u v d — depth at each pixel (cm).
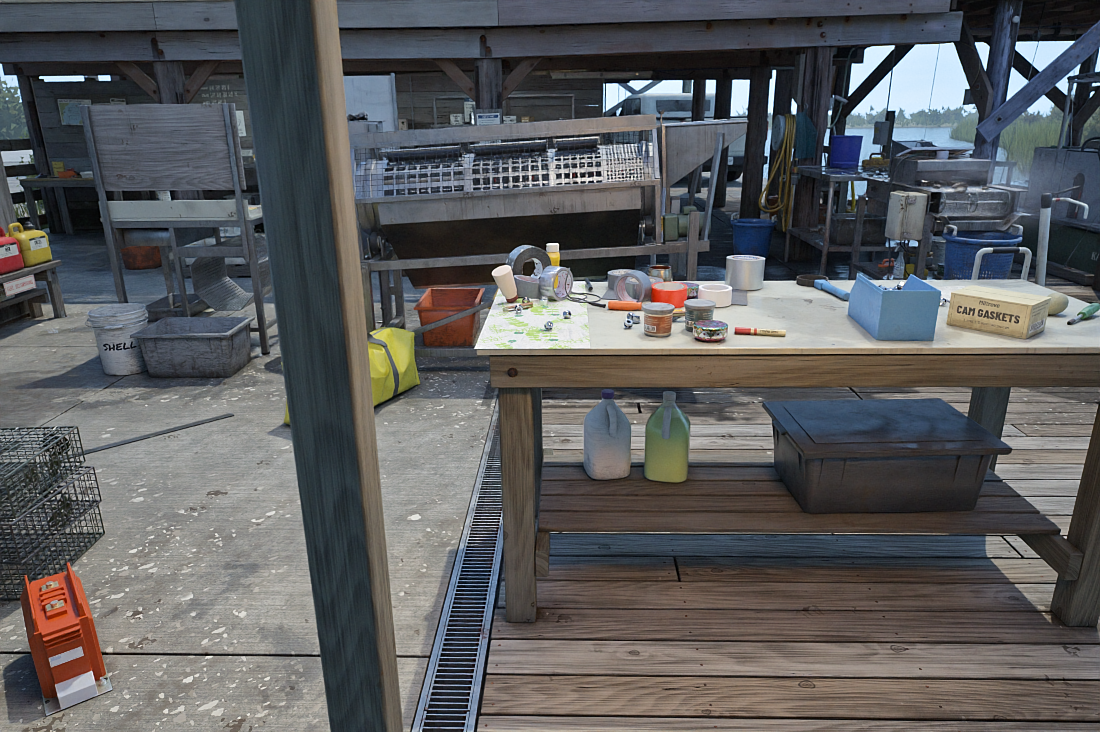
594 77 926.3
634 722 186.3
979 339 193.7
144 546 265.9
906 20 688.9
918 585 238.7
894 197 507.5
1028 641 213.1
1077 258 681.8
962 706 190.0
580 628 220.7
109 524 280.7
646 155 417.3
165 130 438.1
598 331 205.1
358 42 707.9
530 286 236.7
